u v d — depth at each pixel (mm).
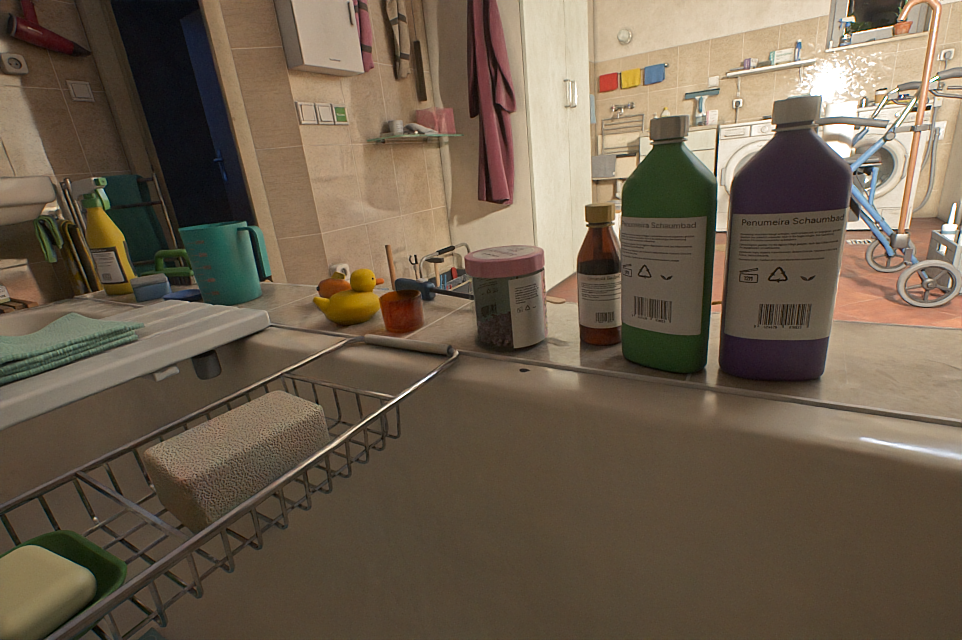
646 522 387
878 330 477
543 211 2431
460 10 2212
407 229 2348
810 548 326
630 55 4309
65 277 2015
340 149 1943
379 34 2077
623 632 417
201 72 3227
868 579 310
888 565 303
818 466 317
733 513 351
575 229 2861
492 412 453
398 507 545
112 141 2119
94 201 1020
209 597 718
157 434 407
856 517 309
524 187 2339
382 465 546
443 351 524
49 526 856
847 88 3626
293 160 1795
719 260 3002
